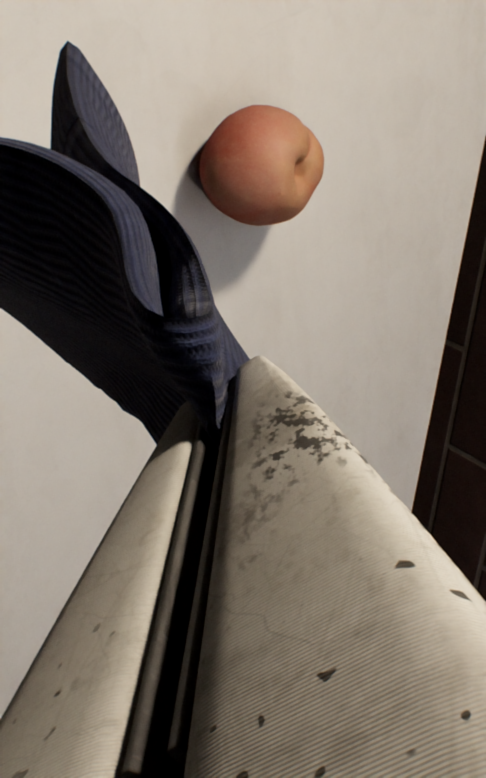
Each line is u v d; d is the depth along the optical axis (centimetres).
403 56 68.2
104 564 9.7
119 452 66.5
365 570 6.6
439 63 70.5
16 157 12.5
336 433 8.9
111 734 7.2
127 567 9.3
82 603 9.3
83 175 12.0
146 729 7.2
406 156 72.1
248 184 56.2
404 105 70.1
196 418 11.6
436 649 5.5
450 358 94.9
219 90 60.3
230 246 65.5
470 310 91.7
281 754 5.7
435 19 68.7
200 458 10.7
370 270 74.5
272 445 9.3
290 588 7.0
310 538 7.4
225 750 6.0
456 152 75.2
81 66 19.0
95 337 15.3
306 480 8.2
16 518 63.5
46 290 14.1
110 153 16.4
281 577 7.2
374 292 75.7
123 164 17.6
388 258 75.2
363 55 66.1
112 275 12.3
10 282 15.1
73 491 65.5
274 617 6.9
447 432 96.8
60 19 52.6
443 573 6.3
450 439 96.6
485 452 92.8
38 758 7.5
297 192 57.7
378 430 82.5
